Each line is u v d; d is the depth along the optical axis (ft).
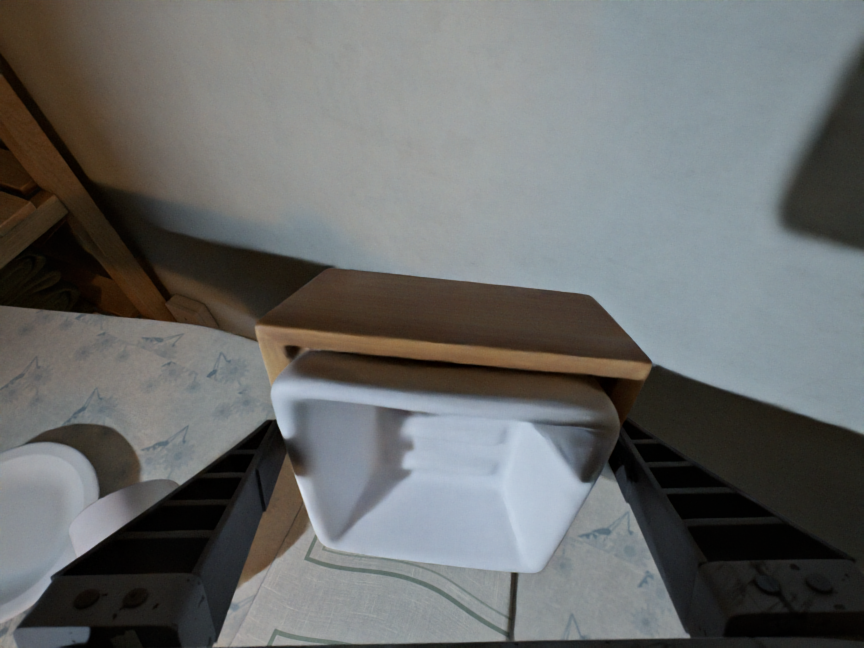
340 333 0.451
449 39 1.559
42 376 2.044
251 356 2.012
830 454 2.139
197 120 2.351
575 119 1.569
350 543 0.709
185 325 2.128
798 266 1.600
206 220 2.966
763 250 1.612
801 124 1.318
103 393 1.974
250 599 1.520
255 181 2.495
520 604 1.452
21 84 2.773
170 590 0.366
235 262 3.183
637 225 1.745
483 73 1.590
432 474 0.718
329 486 0.609
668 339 2.065
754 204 1.520
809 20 1.162
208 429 1.848
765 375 1.981
